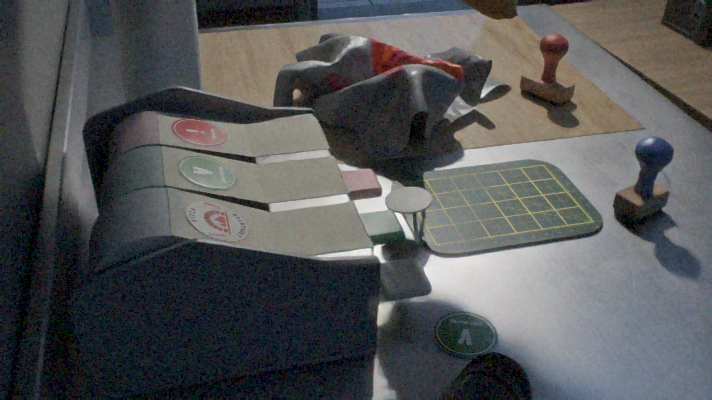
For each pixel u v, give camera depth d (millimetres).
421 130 797
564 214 712
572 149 817
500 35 1075
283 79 793
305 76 805
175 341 507
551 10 1164
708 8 1082
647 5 1254
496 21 1119
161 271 472
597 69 989
